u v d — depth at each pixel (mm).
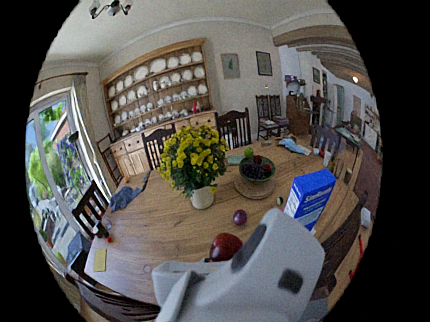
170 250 490
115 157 2252
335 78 2329
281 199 549
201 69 2210
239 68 2333
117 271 347
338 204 325
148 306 280
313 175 272
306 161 772
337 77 2122
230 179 856
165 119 2184
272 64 2309
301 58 2071
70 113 1027
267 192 636
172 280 84
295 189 291
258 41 2031
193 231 571
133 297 254
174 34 1818
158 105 2371
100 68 1659
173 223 629
